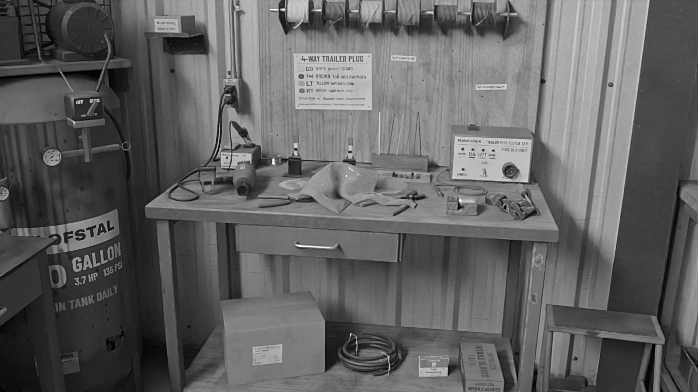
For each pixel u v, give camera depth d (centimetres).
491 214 195.1
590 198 243.9
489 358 228.8
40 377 189.9
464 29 228.6
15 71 195.8
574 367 266.1
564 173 243.4
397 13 217.3
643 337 210.4
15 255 171.5
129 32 249.7
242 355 221.1
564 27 228.6
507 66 230.3
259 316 228.2
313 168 240.8
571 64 231.9
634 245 229.7
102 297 220.0
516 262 246.8
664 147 218.6
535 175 245.3
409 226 189.7
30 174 197.4
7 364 218.5
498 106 234.8
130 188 268.6
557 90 235.2
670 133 217.0
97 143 208.1
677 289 250.8
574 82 233.4
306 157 249.9
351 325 264.2
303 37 236.8
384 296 267.2
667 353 259.0
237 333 218.3
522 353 199.4
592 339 261.5
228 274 264.9
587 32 228.1
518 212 190.8
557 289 257.4
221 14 242.3
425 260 261.1
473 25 218.4
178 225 270.6
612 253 250.1
